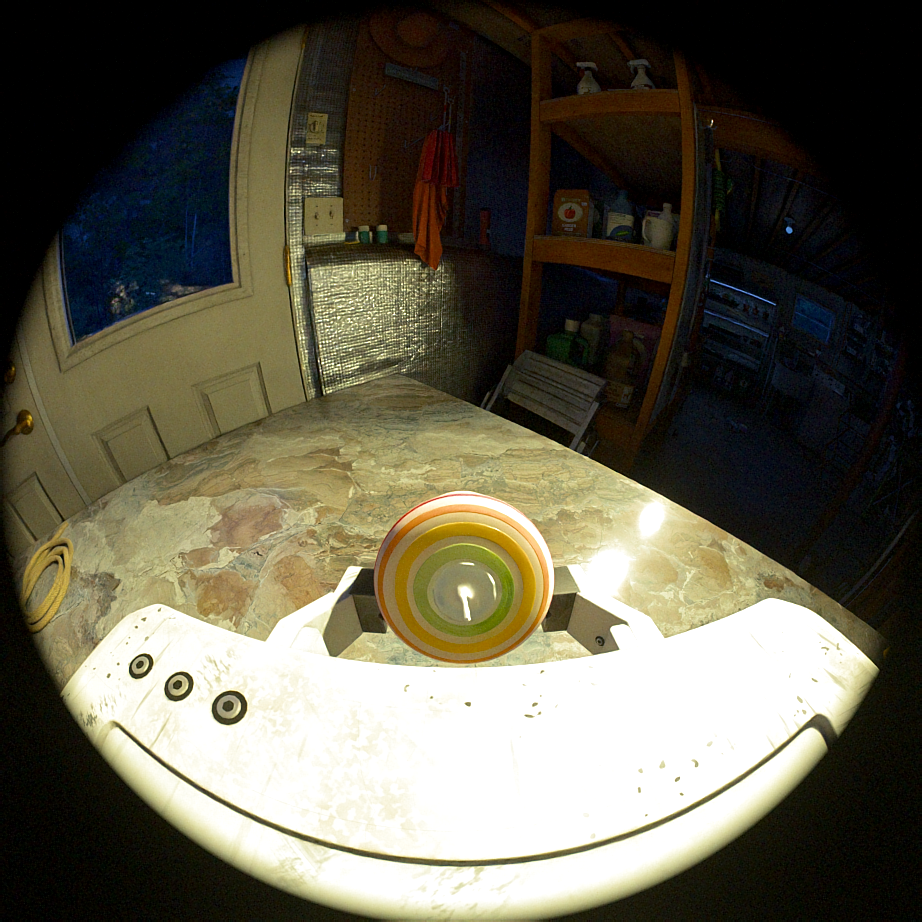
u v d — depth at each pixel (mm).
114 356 342
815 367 2047
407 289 822
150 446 497
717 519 1314
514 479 419
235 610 221
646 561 297
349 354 801
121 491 323
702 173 453
